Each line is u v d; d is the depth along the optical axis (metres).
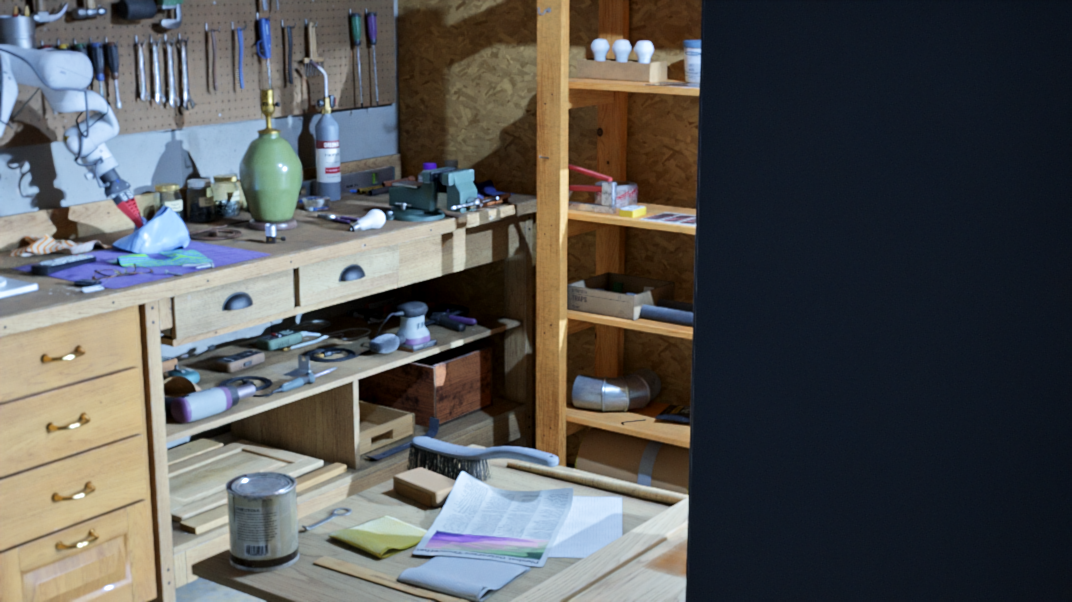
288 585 2.171
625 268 4.528
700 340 1.416
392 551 2.289
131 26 3.965
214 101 4.243
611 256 4.490
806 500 1.381
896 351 1.300
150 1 3.928
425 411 4.499
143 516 3.474
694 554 1.467
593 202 4.390
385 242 3.993
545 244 4.232
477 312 4.781
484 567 2.223
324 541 2.336
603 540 2.338
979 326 1.251
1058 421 1.227
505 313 4.728
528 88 4.618
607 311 4.225
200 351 4.364
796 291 1.346
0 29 3.532
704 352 1.415
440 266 4.285
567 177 4.183
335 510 2.460
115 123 3.659
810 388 1.356
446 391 4.516
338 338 4.449
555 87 4.108
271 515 2.204
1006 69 1.197
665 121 4.345
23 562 3.210
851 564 1.366
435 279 4.999
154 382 3.455
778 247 1.348
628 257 4.514
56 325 3.196
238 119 4.329
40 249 3.675
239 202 4.378
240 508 2.202
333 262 3.892
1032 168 1.200
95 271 3.419
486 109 4.733
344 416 4.115
